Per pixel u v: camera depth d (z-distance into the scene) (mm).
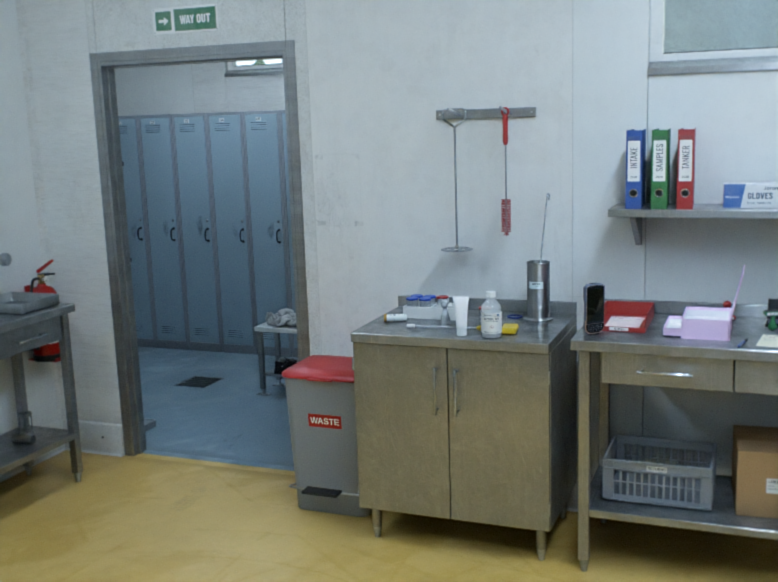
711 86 3713
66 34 4763
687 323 3432
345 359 4341
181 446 5221
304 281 4522
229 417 5699
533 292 3871
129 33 4628
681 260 3874
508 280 4157
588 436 3550
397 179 4260
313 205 4435
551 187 4014
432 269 4277
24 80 4875
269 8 4335
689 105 3755
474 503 3759
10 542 4090
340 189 4370
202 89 7497
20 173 4876
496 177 4092
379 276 4378
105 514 4349
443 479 3790
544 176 4016
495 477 3706
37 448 4486
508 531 4035
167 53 4568
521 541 3938
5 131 4771
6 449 4487
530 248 4095
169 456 5072
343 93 4279
